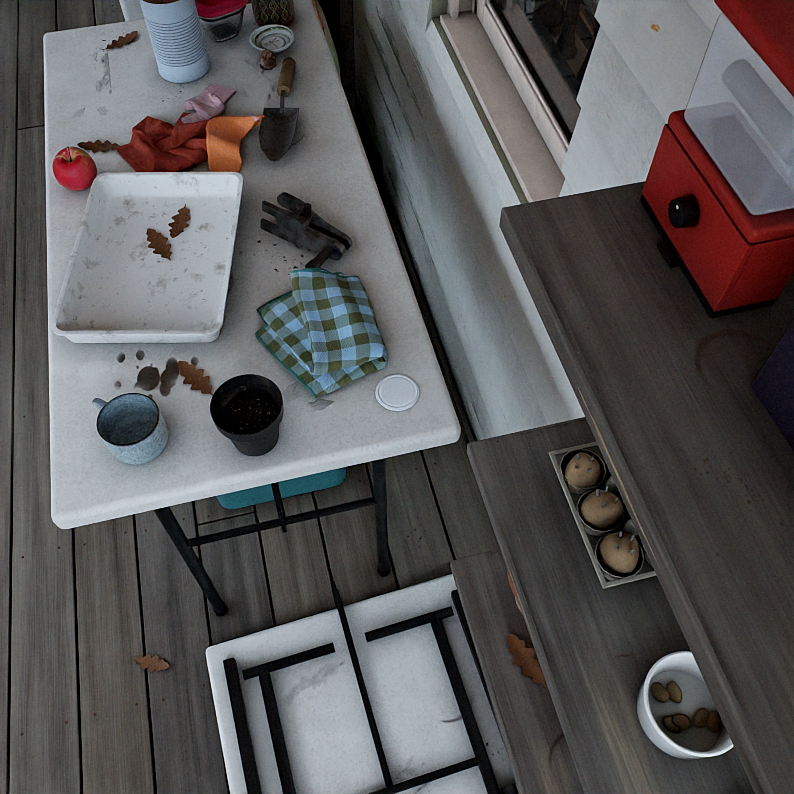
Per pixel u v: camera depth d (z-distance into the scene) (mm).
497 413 1795
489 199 1515
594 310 548
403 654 1702
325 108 1610
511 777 1569
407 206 2313
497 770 1577
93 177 1457
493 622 1156
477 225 1634
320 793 1556
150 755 1636
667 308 549
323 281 1311
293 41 1735
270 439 1143
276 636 1725
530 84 1448
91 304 1329
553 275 566
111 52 1718
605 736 734
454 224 1813
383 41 2162
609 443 492
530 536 843
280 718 1633
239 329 1302
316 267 1319
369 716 1614
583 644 781
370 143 2691
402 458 2010
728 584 441
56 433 1196
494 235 1518
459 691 1630
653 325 541
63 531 1908
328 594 1818
